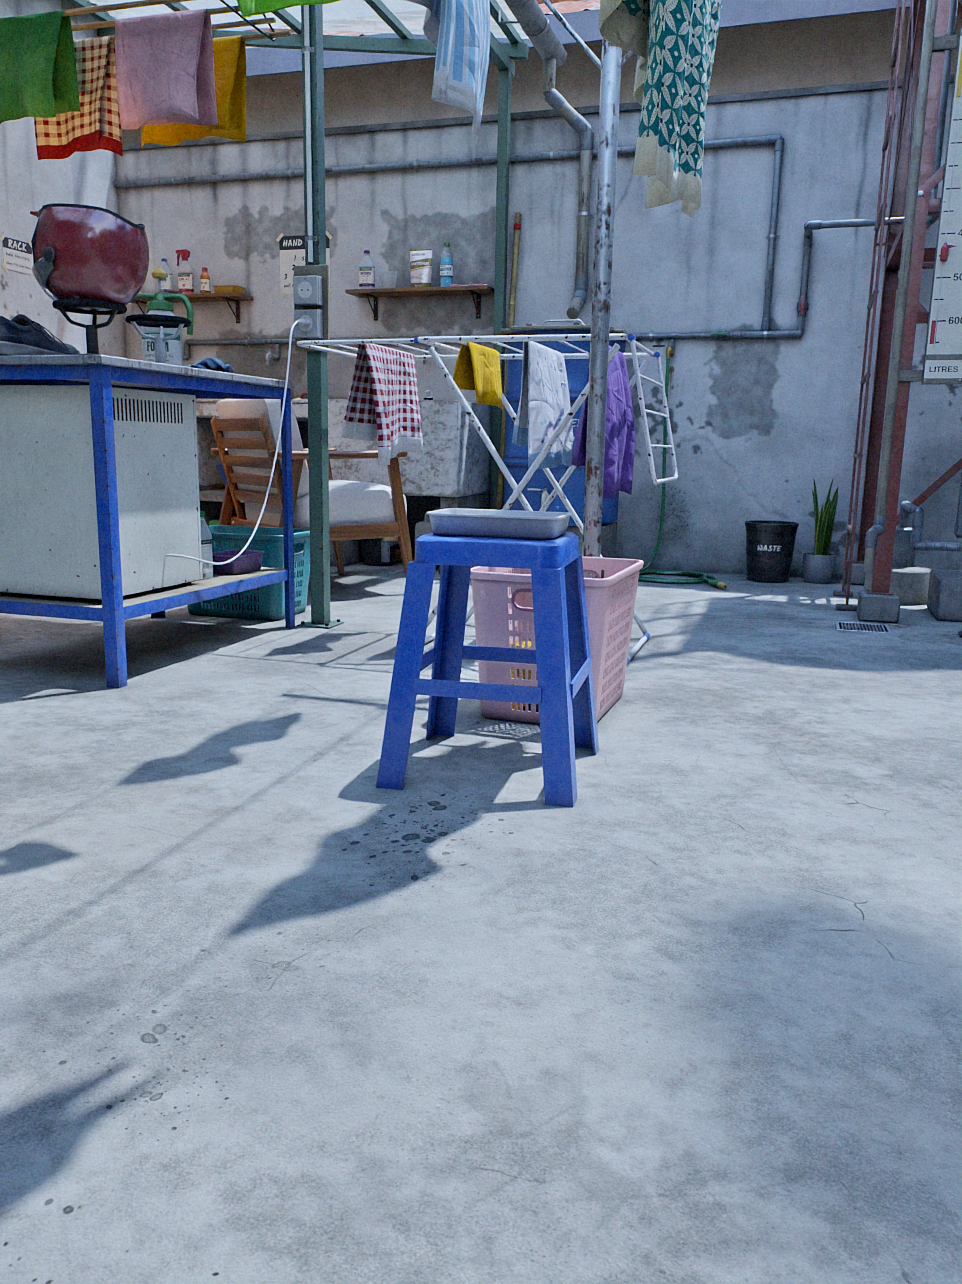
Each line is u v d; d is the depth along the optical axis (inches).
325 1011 42.98
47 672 104.22
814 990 45.42
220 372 109.91
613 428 112.36
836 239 182.56
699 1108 37.14
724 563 199.00
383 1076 38.64
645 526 202.40
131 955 47.36
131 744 80.12
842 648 125.08
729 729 87.68
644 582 183.84
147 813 65.37
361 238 209.45
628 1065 39.62
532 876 56.85
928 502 185.83
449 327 207.20
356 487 158.71
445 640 81.58
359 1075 38.68
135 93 146.47
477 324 205.32
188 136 155.00
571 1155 34.55
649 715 91.79
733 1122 36.41
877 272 145.75
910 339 138.30
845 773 76.25
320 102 121.72
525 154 195.15
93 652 114.41
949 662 117.85
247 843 60.78
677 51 63.04
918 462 185.12
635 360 104.39
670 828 64.46
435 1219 31.60
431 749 80.25
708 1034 41.83
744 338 190.31
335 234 211.00
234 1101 37.04
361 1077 38.56
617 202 192.81
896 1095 38.15
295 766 75.40
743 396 192.24
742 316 189.72
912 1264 30.27
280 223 214.25
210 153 216.18
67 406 96.02
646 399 197.82
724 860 59.60
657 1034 41.76
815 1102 37.63
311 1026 41.86
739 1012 43.52
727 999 44.52
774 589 177.69
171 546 108.80
